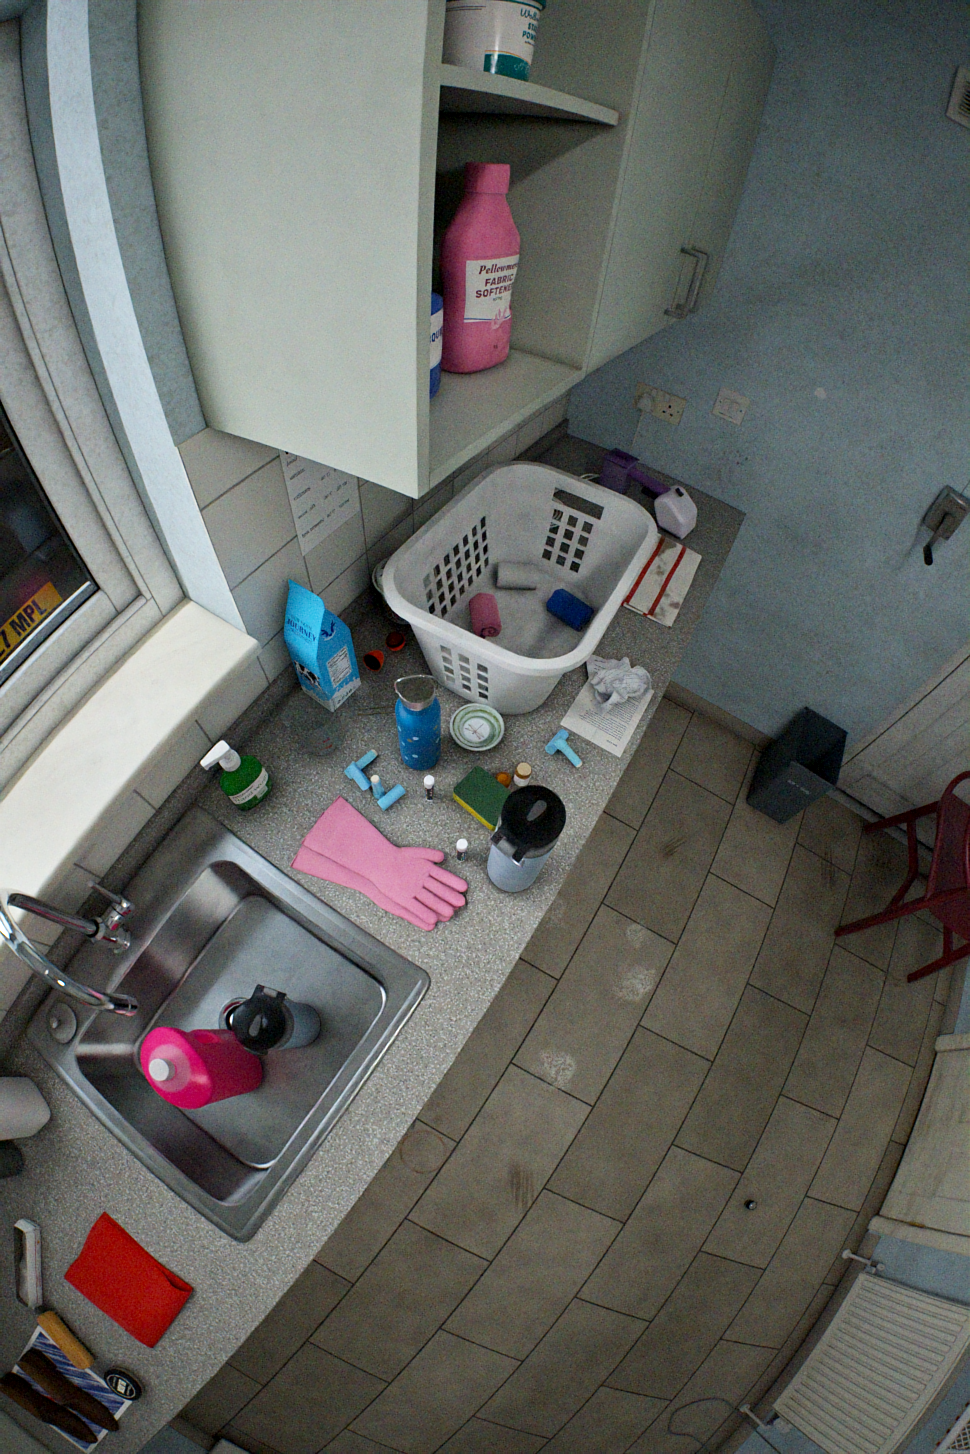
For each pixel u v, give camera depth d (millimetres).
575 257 486
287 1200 575
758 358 1040
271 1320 961
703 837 1878
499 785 891
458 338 528
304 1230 553
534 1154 1333
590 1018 1552
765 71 403
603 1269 1136
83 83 130
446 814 894
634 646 1102
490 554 1119
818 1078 1447
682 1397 834
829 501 1219
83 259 316
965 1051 1310
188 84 170
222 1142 728
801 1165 1291
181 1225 524
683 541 1296
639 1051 1504
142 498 653
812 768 1901
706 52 279
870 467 1075
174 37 123
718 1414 765
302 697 985
